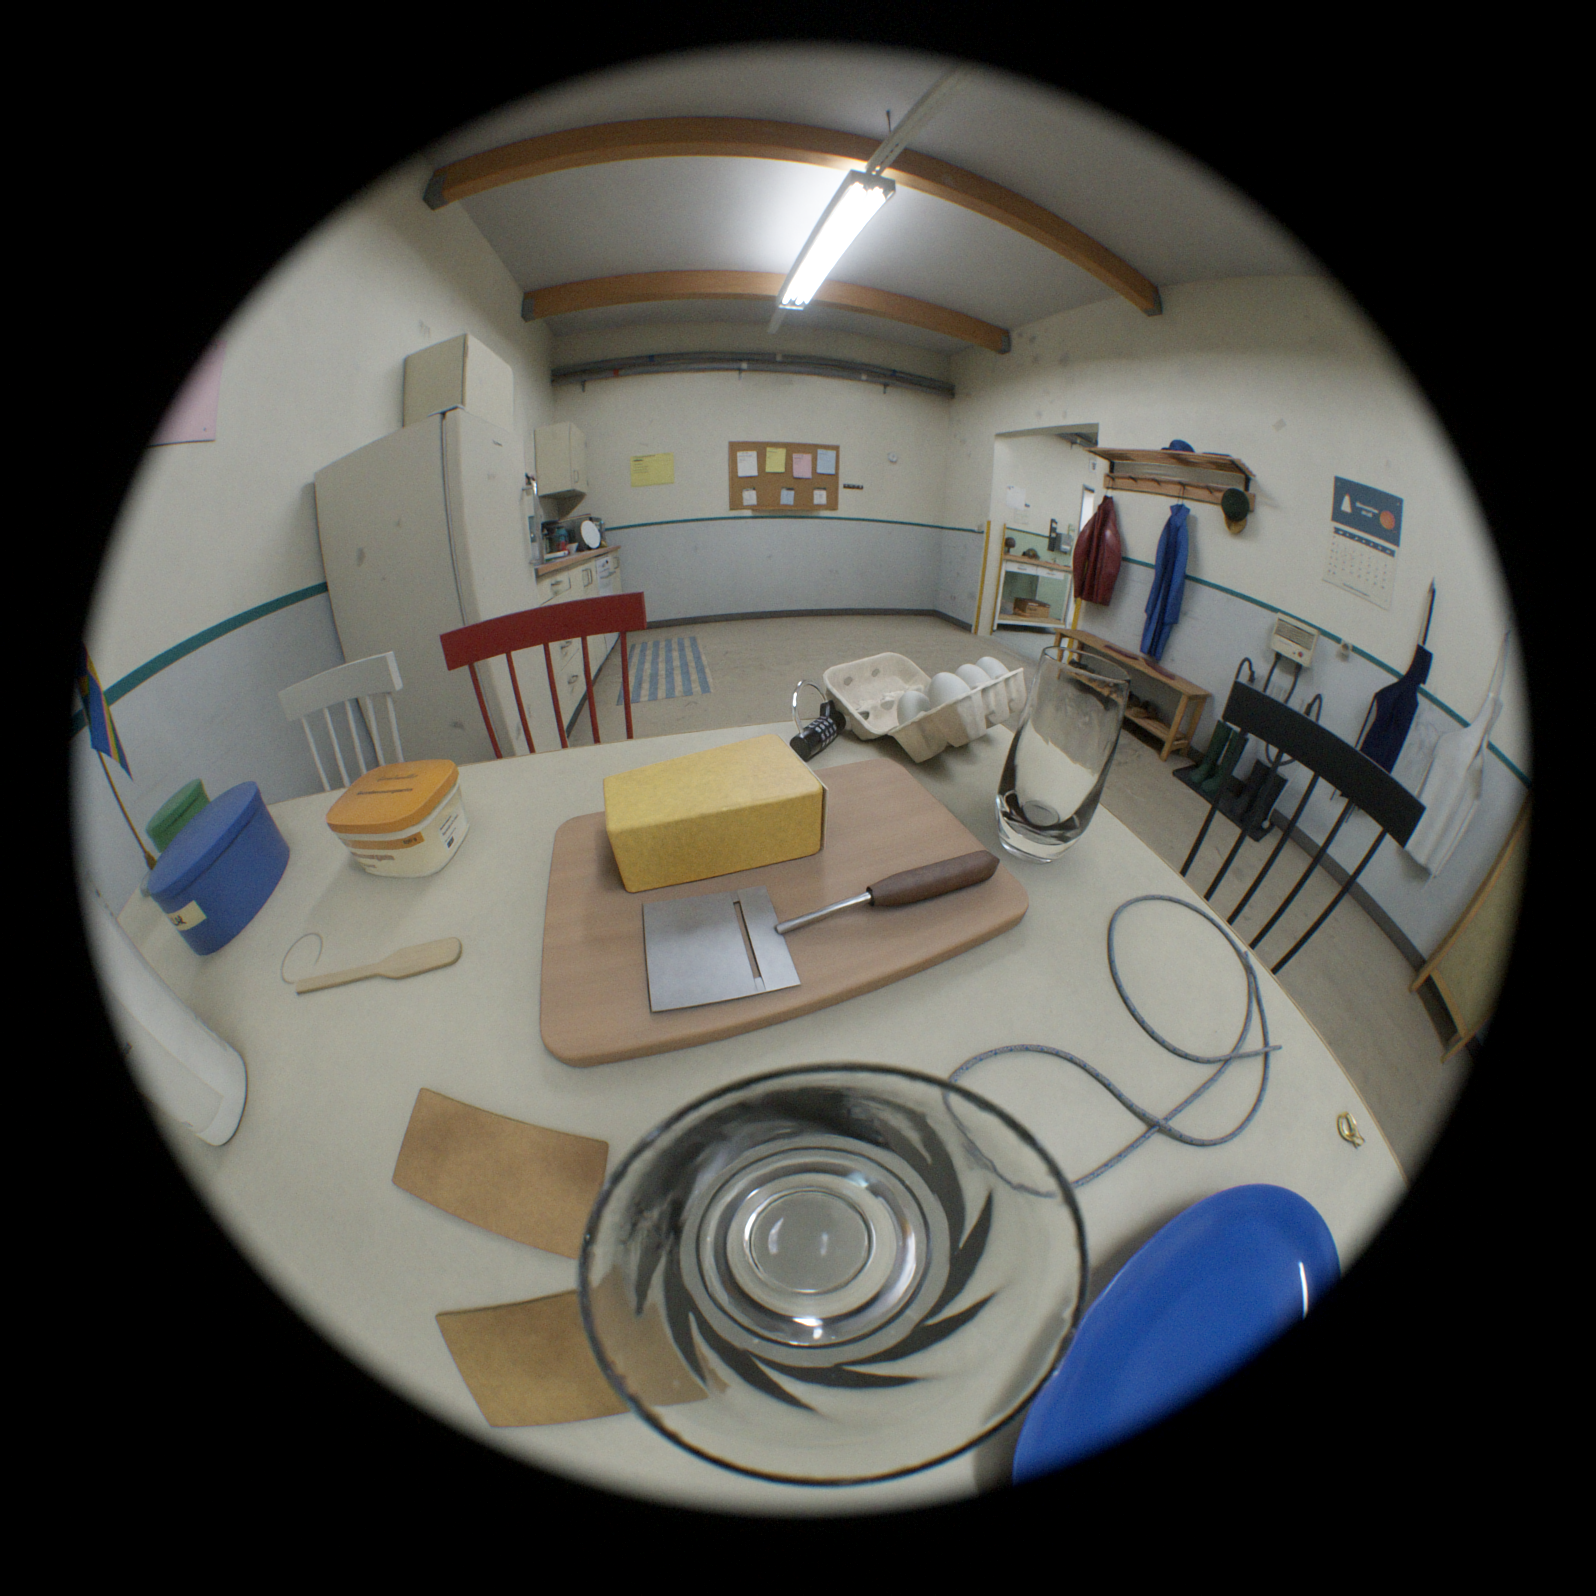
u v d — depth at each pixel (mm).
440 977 193
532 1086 153
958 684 358
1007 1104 154
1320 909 915
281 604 537
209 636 294
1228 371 858
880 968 210
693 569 3917
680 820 234
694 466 3363
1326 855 1084
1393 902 631
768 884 262
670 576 3892
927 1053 182
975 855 254
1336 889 969
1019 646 3869
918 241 1263
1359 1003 507
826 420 3371
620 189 652
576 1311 64
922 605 4723
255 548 383
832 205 801
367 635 845
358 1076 120
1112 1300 51
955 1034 190
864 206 793
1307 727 351
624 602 703
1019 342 2219
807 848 277
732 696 2520
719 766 277
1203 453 1218
